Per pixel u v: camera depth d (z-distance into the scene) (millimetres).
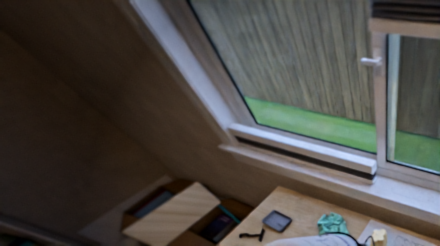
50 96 1250
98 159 1499
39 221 1359
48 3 769
